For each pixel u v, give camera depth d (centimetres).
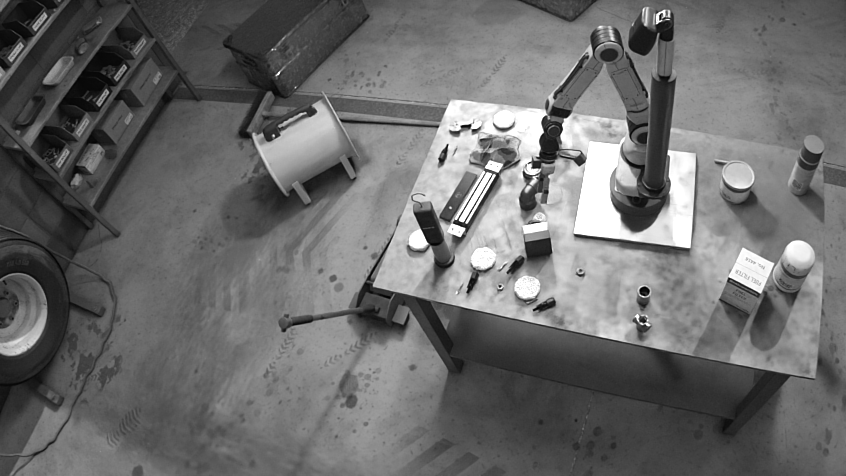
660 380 202.9
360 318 268.5
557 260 166.9
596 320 155.5
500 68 325.5
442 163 193.4
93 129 321.3
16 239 254.2
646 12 105.9
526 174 181.6
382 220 292.4
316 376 259.1
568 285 162.4
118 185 355.4
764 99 275.7
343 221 297.6
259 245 302.5
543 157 150.1
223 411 260.4
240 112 358.7
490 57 331.6
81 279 323.5
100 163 324.7
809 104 267.7
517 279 167.0
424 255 177.8
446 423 235.7
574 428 222.6
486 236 176.1
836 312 215.2
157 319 295.1
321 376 258.5
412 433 236.7
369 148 317.8
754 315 144.7
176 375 275.6
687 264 156.7
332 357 262.0
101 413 274.3
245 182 327.4
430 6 367.3
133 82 329.8
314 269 287.4
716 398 194.1
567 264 165.6
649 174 142.5
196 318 289.5
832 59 277.9
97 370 288.2
